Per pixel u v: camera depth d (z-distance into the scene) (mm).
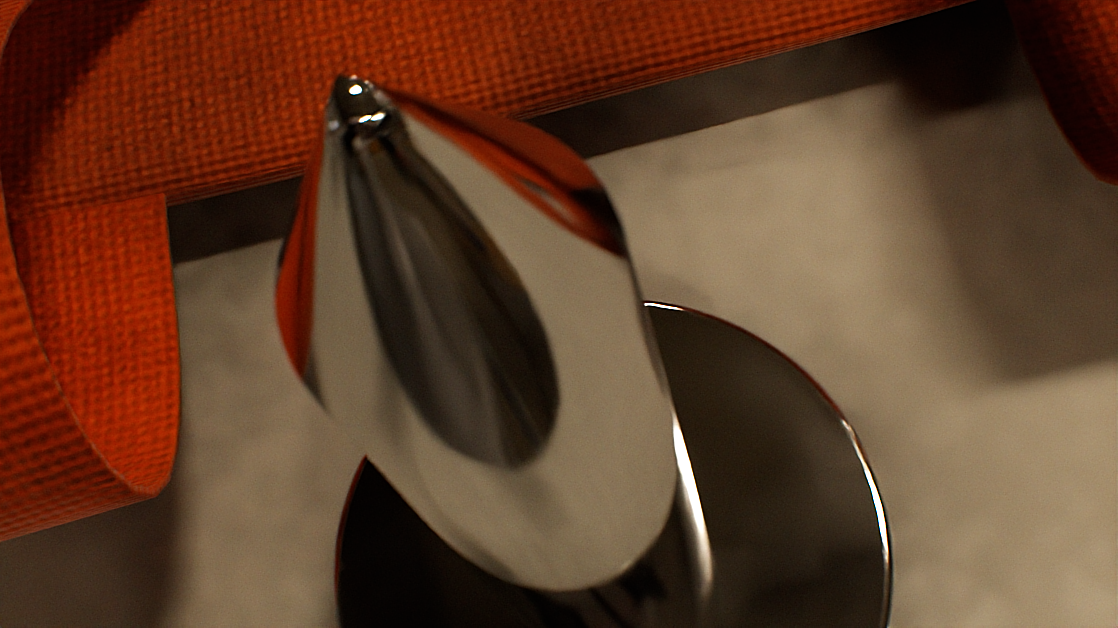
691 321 215
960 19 245
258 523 236
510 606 177
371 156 97
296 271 111
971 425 227
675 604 188
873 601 201
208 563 236
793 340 234
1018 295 231
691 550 181
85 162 238
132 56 247
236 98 239
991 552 221
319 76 239
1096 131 215
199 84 242
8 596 238
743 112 245
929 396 229
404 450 117
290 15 246
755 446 209
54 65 249
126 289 231
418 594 209
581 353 115
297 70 240
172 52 246
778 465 208
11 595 238
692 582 190
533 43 235
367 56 239
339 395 115
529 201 108
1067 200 235
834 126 243
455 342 108
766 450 208
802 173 241
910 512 224
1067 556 220
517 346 111
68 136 240
